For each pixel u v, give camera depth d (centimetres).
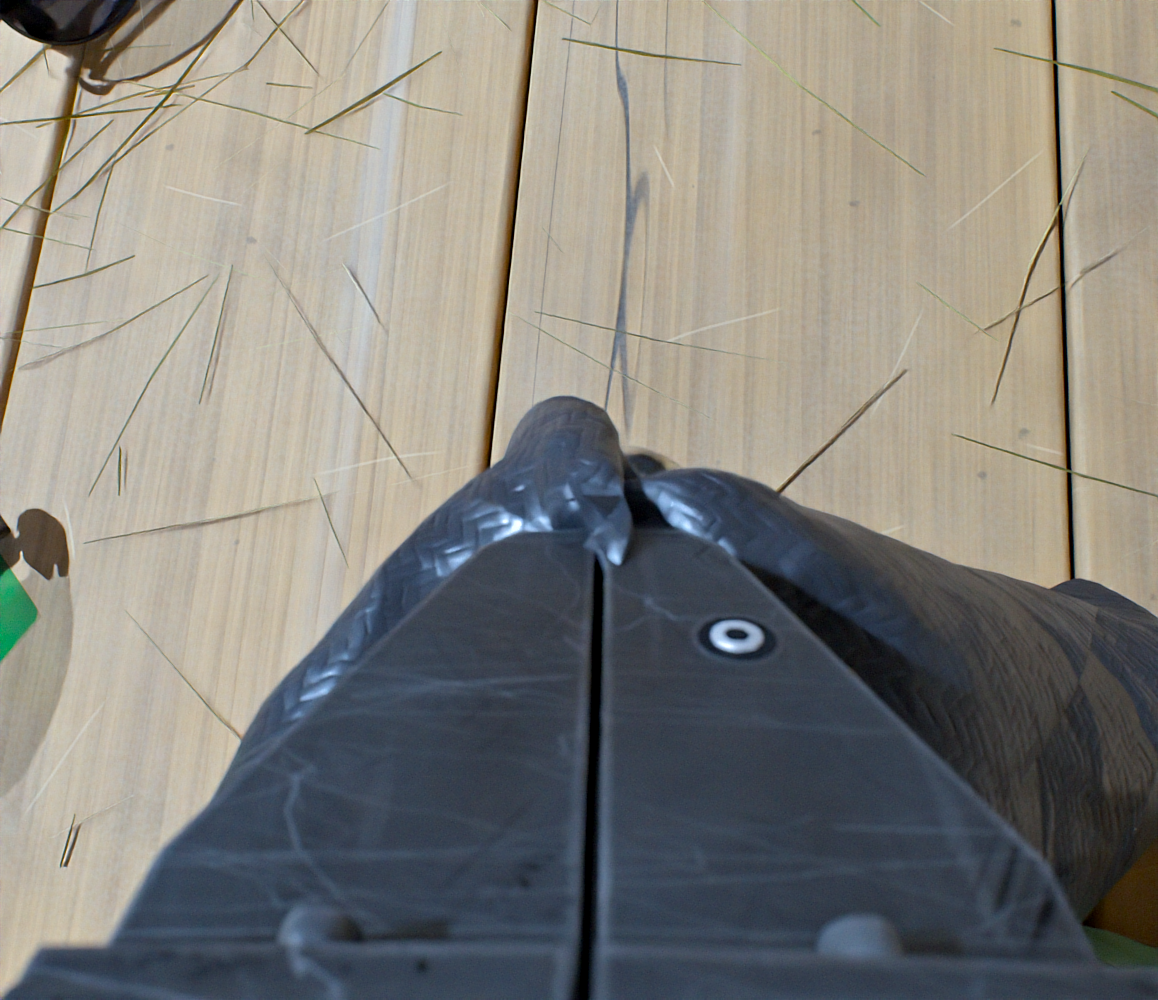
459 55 28.1
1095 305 23.8
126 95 29.4
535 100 27.3
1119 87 25.0
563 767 8.4
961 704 13.4
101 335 27.4
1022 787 14.2
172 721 24.7
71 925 23.8
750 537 13.0
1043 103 25.2
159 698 24.9
